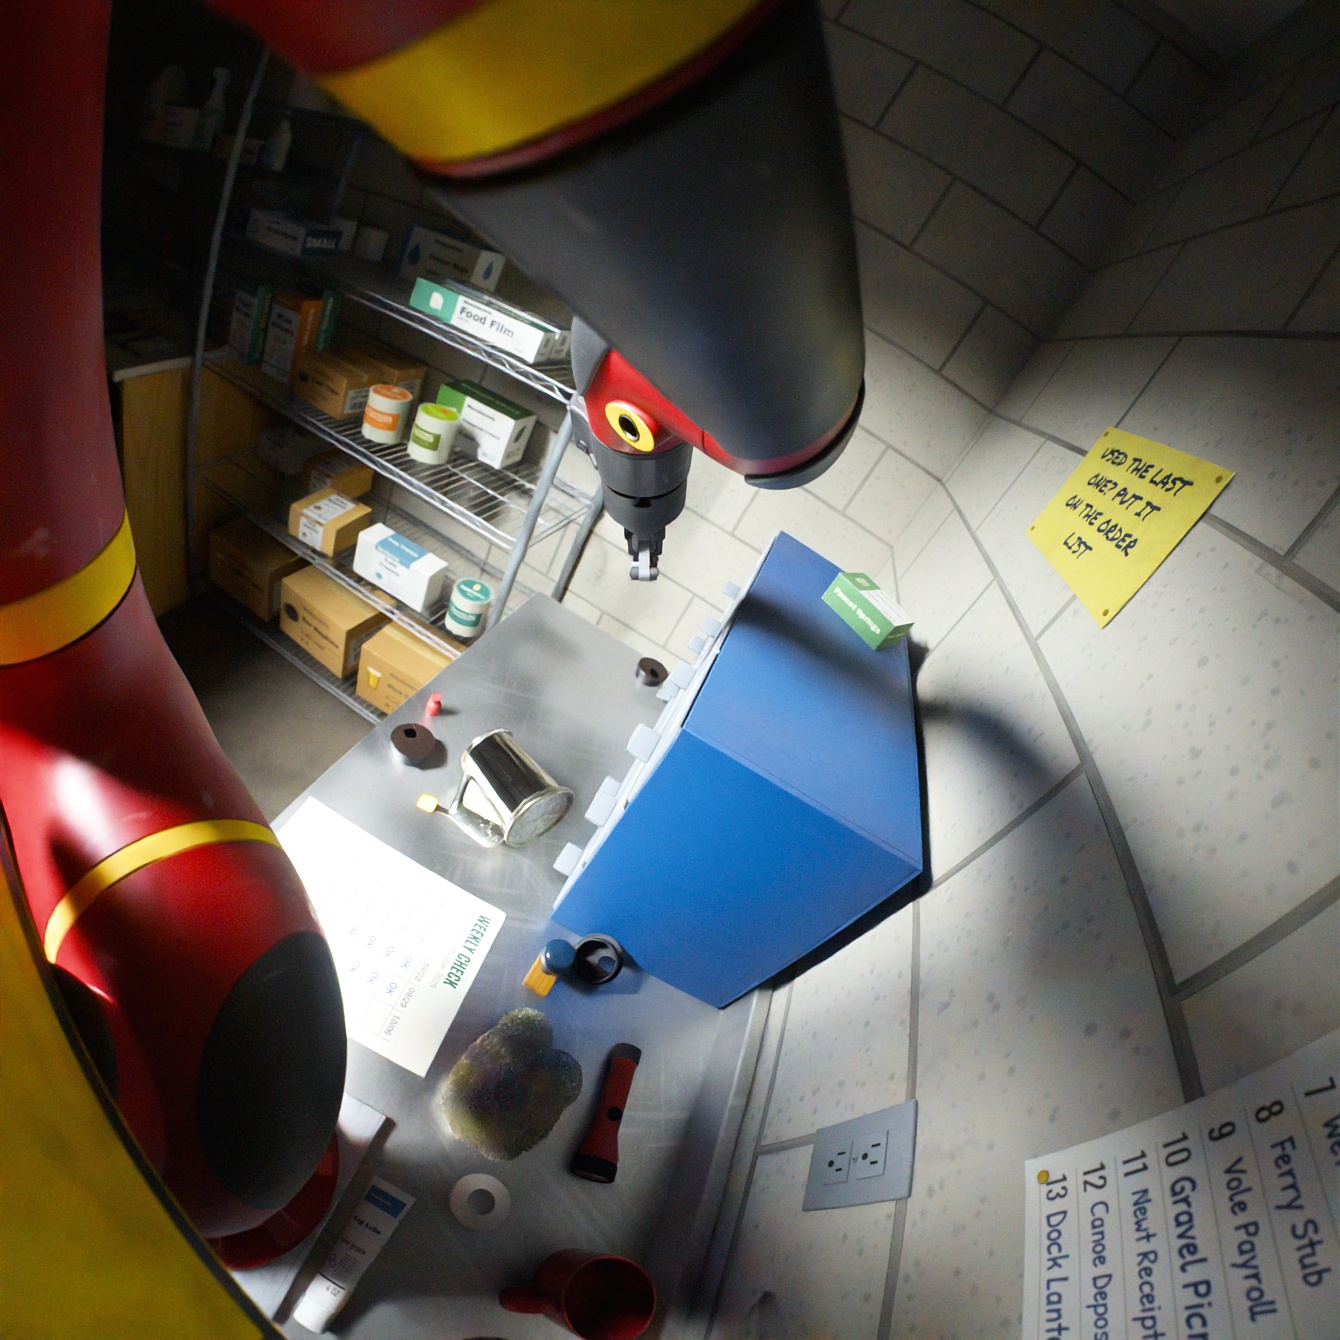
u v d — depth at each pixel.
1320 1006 0.141
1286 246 0.325
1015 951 0.346
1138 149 0.729
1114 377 0.628
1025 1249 0.185
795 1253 0.313
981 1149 0.260
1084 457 0.624
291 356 1.160
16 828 0.159
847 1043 0.450
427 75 0.053
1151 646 0.373
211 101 0.904
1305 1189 0.100
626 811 0.520
